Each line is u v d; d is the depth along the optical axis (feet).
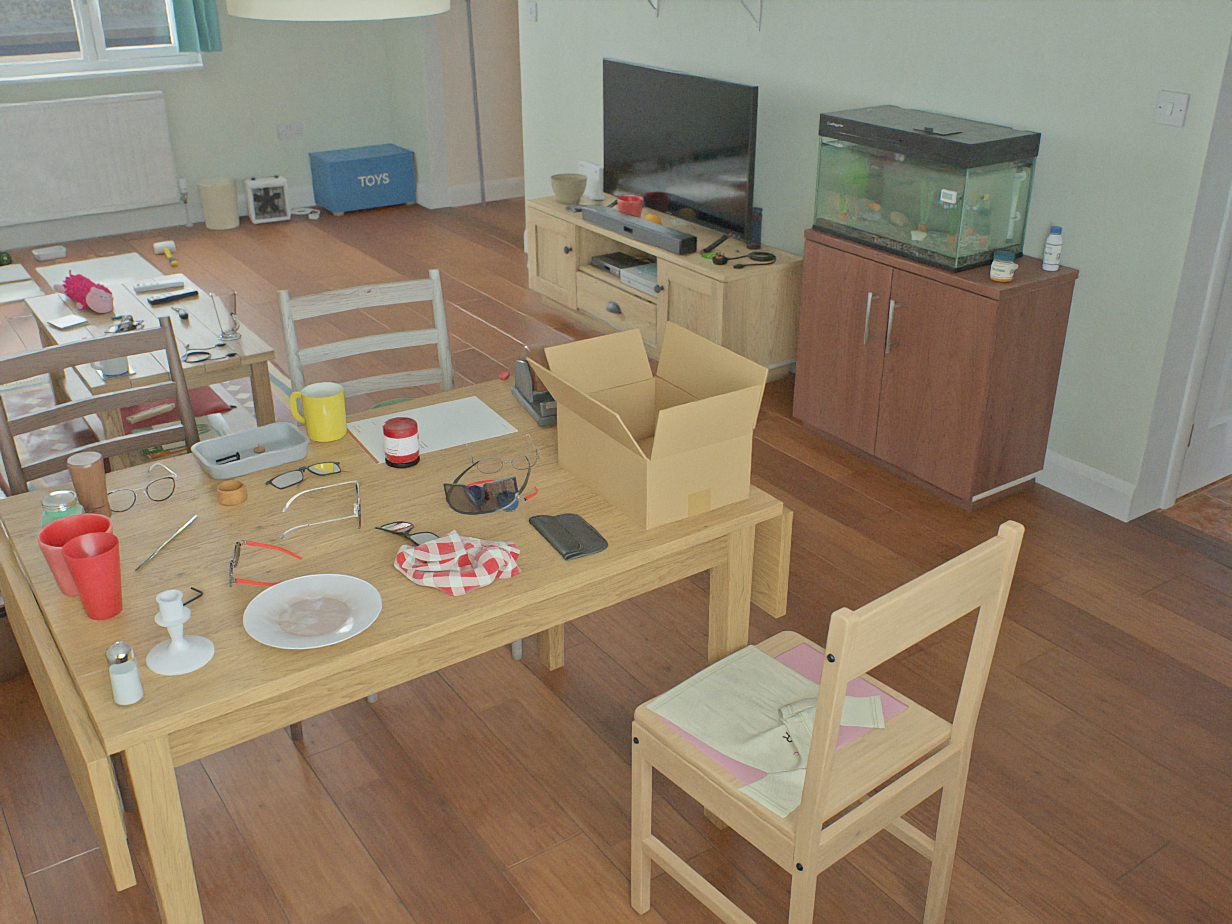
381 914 7.284
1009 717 9.017
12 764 8.529
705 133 14.741
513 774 8.434
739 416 6.605
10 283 18.845
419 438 7.693
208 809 8.114
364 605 5.820
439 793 8.258
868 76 13.195
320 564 6.267
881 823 6.194
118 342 8.425
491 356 15.952
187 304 13.613
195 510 6.809
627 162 16.275
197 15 20.760
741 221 14.584
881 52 12.958
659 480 6.516
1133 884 7.509
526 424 7.901
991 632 6.126
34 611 6.014
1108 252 11.271
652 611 10.334
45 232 20.881
